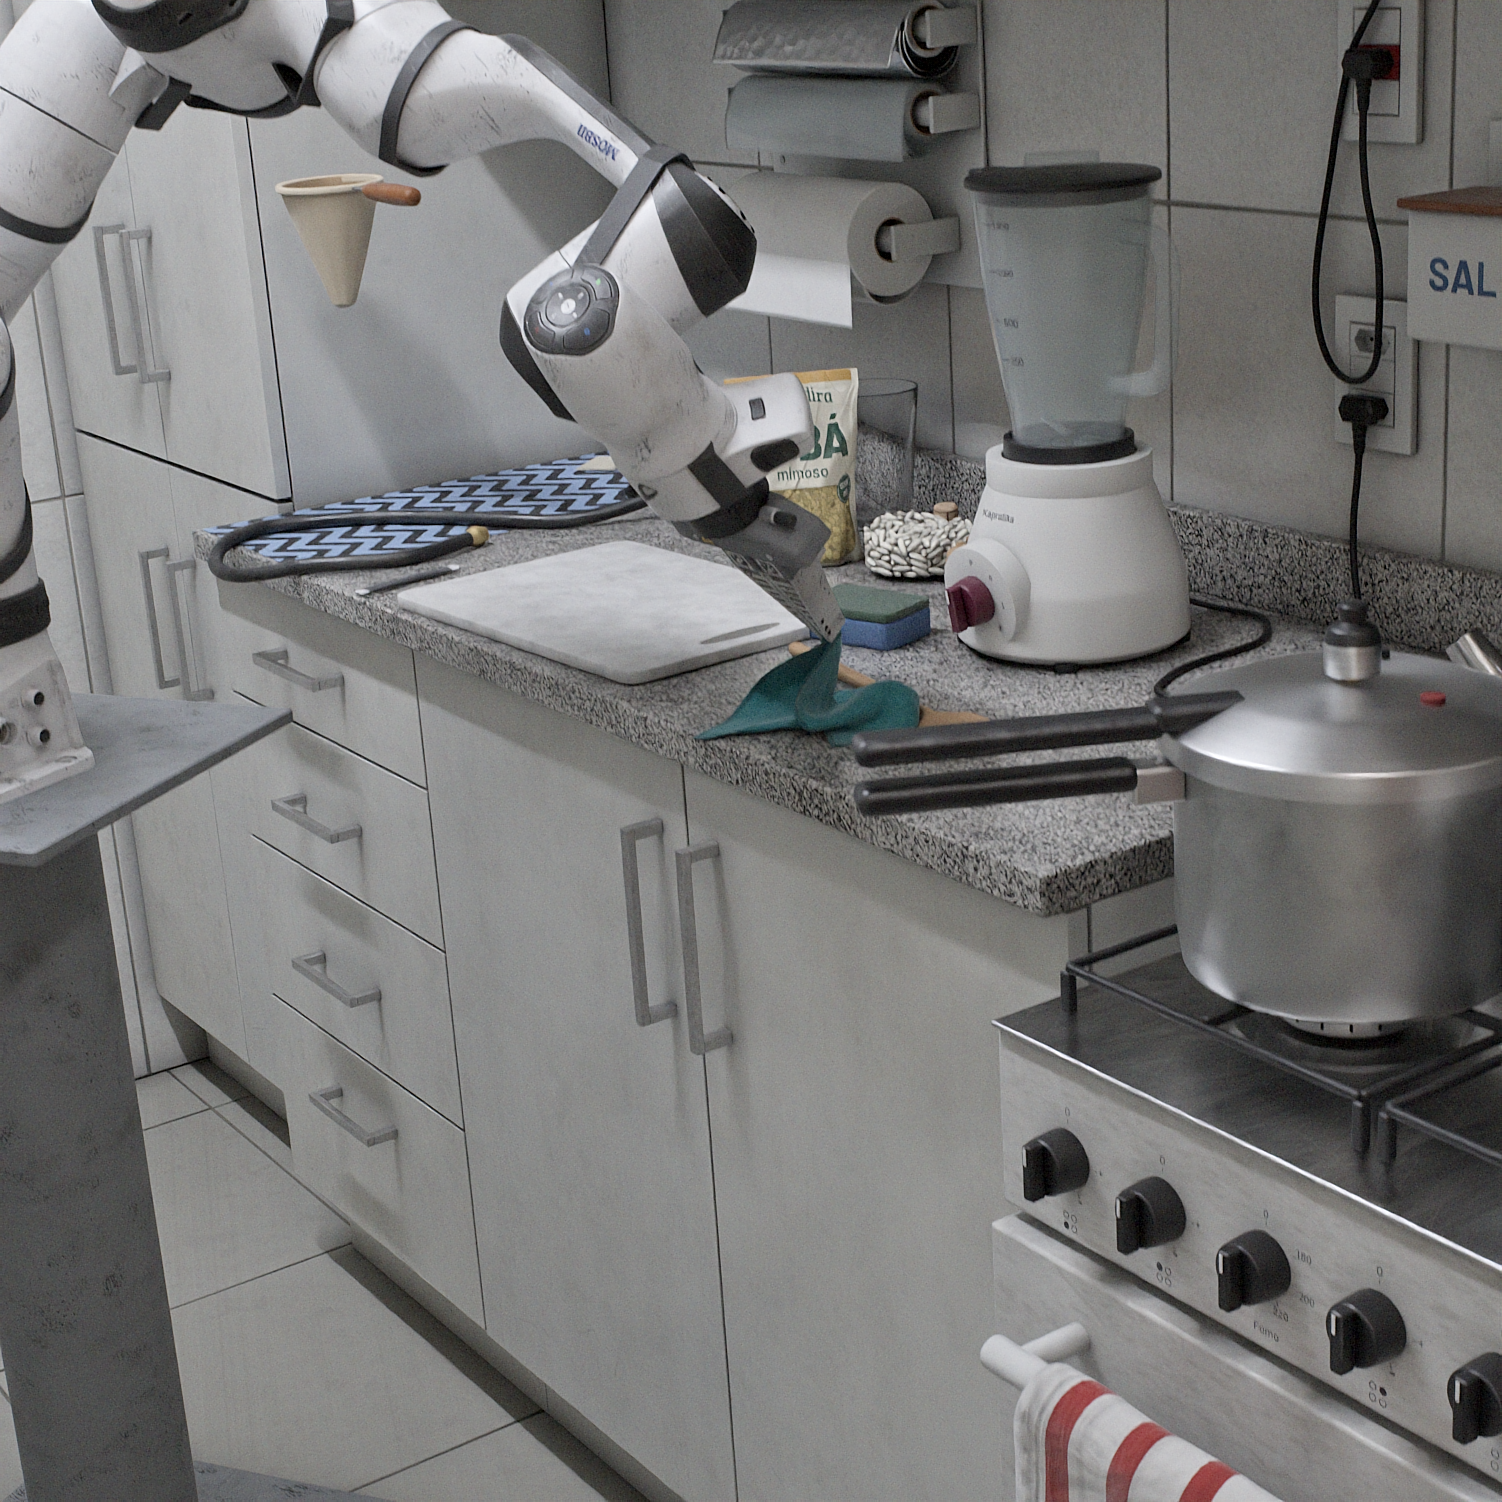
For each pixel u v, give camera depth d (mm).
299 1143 2882
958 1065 1768
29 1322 2111
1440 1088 1353
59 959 2023
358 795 2520
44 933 2010
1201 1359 1432
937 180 2403
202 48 1824
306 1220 3057
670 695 2019
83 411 3154
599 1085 2230
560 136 1787
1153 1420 1482
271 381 2690
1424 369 1979
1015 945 1682
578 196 2849
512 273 2824
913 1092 1823
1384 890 1379
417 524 2633
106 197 2928
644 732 1982
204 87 1875
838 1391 2008
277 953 2802
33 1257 2088
